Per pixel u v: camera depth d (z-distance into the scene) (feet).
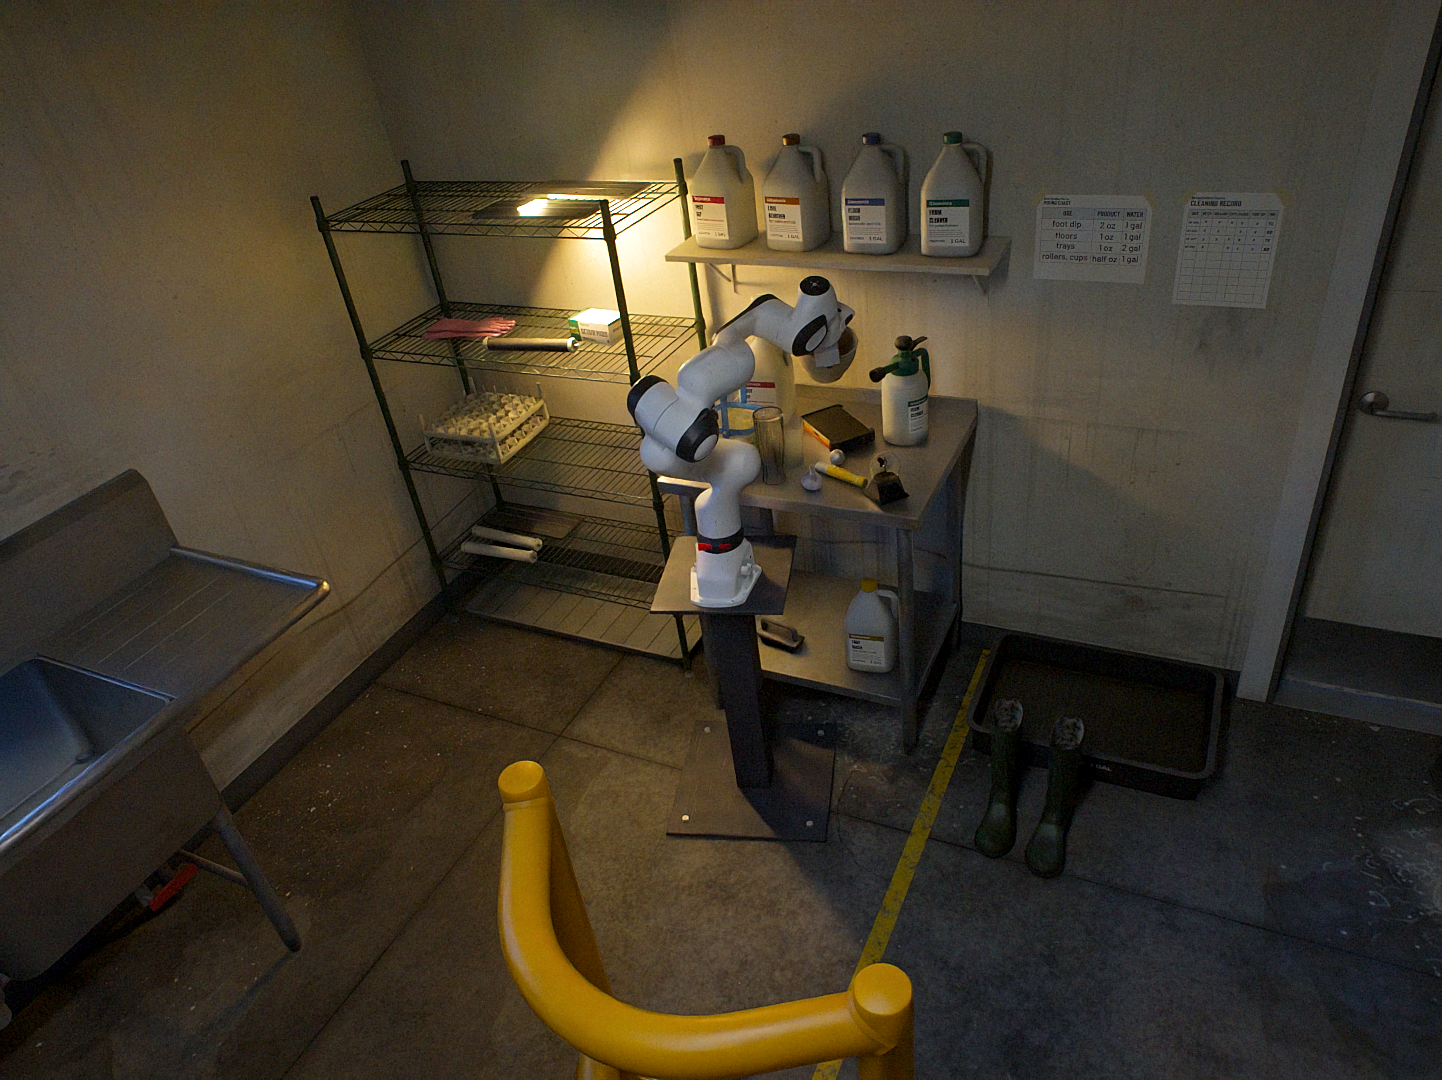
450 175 10.886
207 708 9.976
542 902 5.022
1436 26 6.767
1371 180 7.388
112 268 8.486
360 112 10.575
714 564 8.262
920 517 8.366
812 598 11.178
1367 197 7.455
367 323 11.104
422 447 12.185
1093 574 10.223
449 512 12.801
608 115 9.705
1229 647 10.021
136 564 8.900
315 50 9.964
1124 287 8.553
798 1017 4.309
